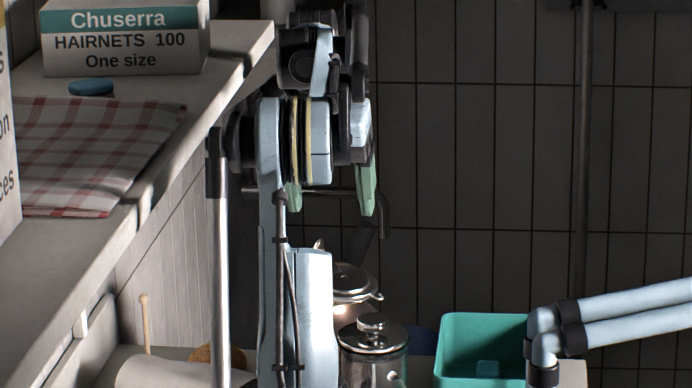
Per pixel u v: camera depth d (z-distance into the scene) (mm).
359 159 1538
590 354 3068
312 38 1367
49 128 1295
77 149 1237
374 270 3069
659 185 2933
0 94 1037
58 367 1681
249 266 2860
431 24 2889
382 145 2981
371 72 2935
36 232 1069
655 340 3040
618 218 2966
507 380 1617
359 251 2361
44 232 1069
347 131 1126
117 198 1122
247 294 2844
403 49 2912
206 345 1812
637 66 2862
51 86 1454
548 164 2949
